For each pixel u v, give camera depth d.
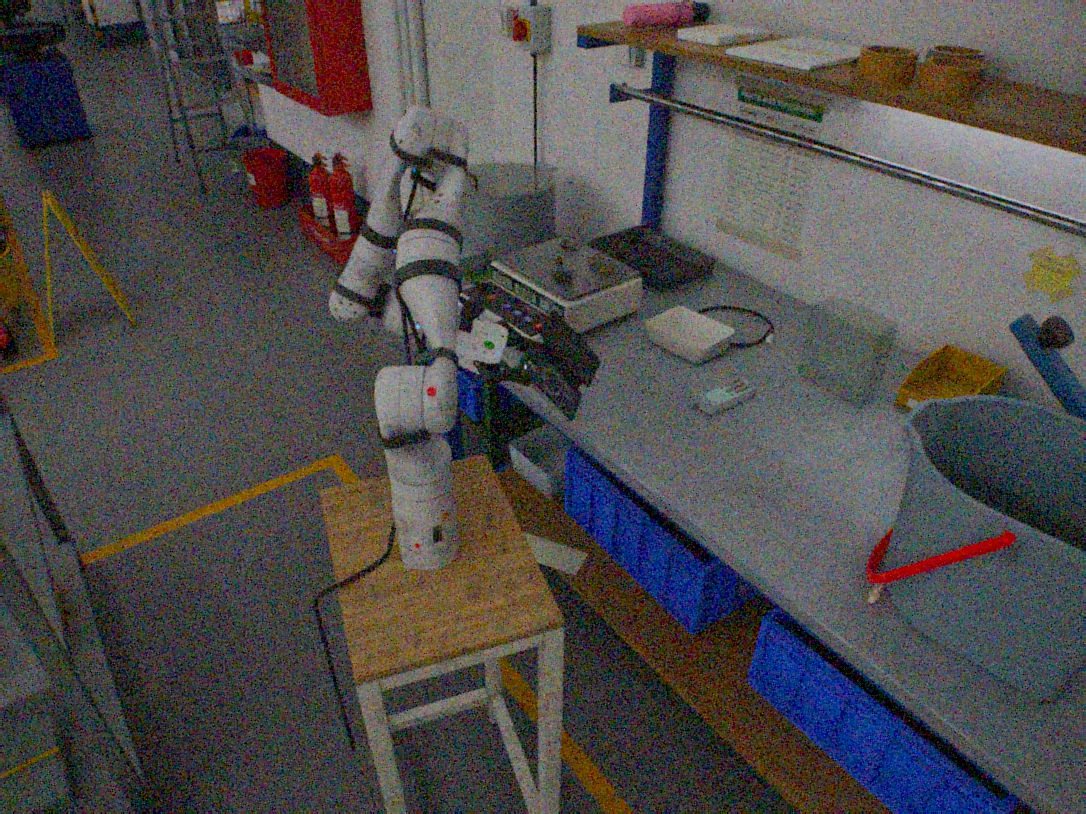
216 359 3.242
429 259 1.058
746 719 1.637
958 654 1.056
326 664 1.991
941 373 1.637
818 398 1.580
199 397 3.008
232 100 4.934
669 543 1.782
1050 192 1.382
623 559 1.998
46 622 1.223
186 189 5.008
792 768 1.544
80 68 8.423
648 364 1.690
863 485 1.356
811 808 1.475
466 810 1.676
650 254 2.168
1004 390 1.585
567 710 1.881
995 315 1.547
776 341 1.771
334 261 4.048
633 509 1.849
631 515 1.892
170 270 3.977
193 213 4.647
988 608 0.987
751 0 1.758
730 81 1.888
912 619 1.098
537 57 2.472
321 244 4.140
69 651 1.344
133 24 9.504
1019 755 0.932
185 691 1.921
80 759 1.639
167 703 1.891
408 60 3.400
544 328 1.412
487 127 3.782
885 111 1.590
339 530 1.236
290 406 2.955
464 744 1.807
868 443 1.456
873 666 1.049
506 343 1.409
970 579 0.988
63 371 3.171
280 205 4.720
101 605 2.147
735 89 1.884
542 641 1.101
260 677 1.957
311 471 2.635
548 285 1.761
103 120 6.513
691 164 2.091
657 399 1.579
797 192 1.839
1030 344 1.200
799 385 1.620
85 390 3.052
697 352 1.658
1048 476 1.127
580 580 1.966
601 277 1.794
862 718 1.436
